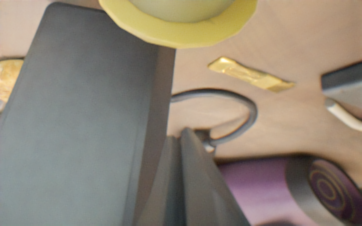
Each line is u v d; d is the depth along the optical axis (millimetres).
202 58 235
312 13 170
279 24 183
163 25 94
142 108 176
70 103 178
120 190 155
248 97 270
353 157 319
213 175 105
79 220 148
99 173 159
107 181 157
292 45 197
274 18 180
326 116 263
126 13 96
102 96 180
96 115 174
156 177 105
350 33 176
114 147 165
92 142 167
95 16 210
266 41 200
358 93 198
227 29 94
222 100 287
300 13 172
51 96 181
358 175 355
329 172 349
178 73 264
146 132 169
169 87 193
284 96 253
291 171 339
